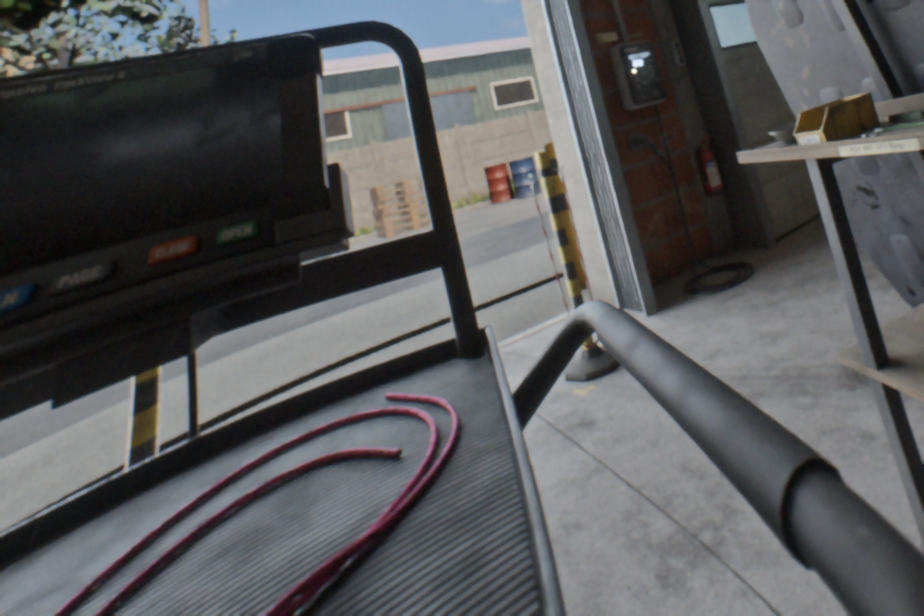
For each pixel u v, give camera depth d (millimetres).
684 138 3561
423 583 203
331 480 291
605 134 2882
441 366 420
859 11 1257
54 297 298
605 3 3571
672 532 1188
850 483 1186
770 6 1585
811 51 1496
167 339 325
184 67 388
